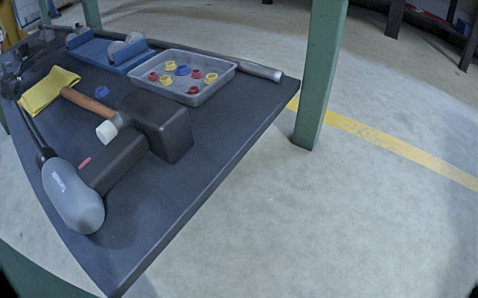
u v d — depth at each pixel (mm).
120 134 310
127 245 250
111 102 460
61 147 364
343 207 503
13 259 78
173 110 308
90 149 362
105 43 678
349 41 1234
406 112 763
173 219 281
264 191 541
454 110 793
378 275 377
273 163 600
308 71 493
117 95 478
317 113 544
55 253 386
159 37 1247
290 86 493
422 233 429
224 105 445
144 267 245
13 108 471
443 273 343
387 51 1185
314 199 522
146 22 1507
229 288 382
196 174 332
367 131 684
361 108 769
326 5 383
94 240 248
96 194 254
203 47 1109
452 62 1243
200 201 313
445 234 413
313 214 495
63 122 416
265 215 497
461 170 553
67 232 249
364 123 712
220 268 411
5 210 434
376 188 535
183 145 338
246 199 526
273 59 1010
